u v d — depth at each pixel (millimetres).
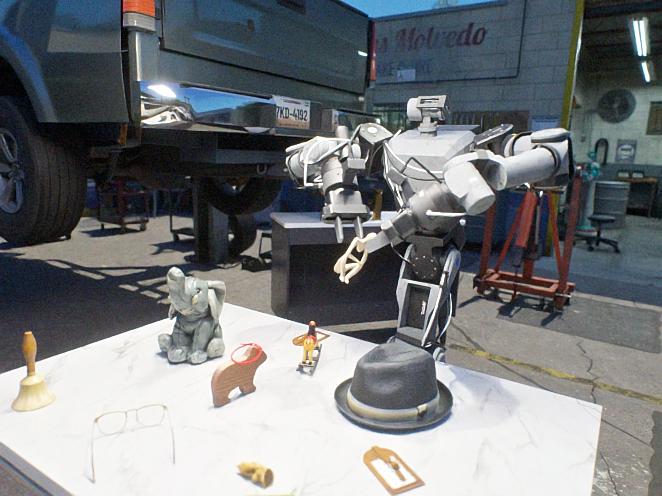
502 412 1046
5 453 881
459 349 3205
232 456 865
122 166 2927
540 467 866
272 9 2244
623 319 3931
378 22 7218
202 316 1241
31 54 2082
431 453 894
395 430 964
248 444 901
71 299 3926
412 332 1559
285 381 1150
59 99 2018
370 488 796
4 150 2466
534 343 3356
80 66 1881
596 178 7837
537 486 815
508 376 2838
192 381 1133
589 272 5520
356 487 797
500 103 6396
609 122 11648
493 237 6175
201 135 2178
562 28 5860
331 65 2708
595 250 6868
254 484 795
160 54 1836
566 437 961
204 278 4687
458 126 1579
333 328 3499
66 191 2339
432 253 1557
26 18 2082
